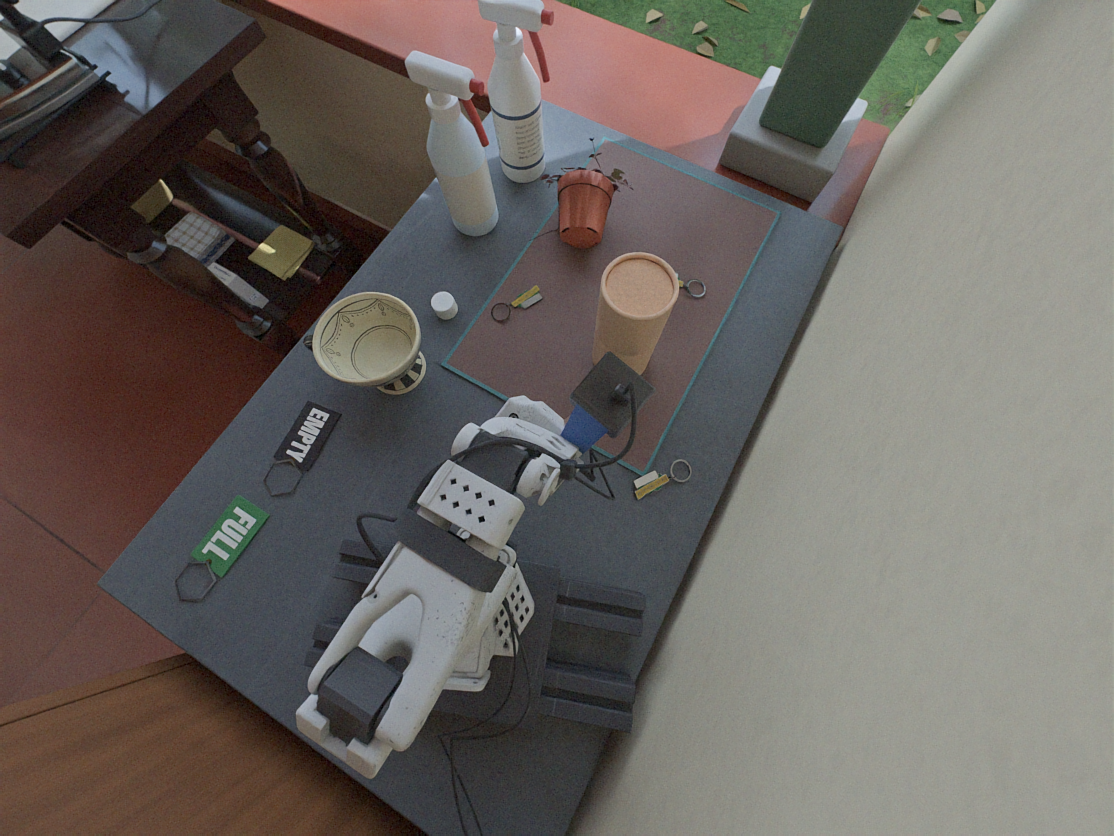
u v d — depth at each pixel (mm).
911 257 375
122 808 323
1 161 663
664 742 342
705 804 251
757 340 552
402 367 444
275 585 465
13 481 1318
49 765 323
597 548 476
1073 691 120
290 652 446
